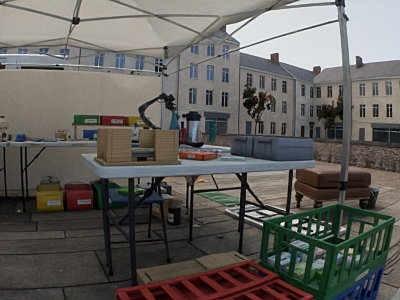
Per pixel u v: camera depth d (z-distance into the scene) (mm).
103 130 1172
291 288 966
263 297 991
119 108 3937
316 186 2856
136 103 4067
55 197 2815
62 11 2808
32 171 3382
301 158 1549
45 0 2578
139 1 2917
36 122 3366
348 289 1003
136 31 3515
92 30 3246
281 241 1137
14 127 3215
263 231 1235
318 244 964
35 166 3400
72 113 3604
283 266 1160
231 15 2695
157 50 4114
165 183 3999
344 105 1642
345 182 1652
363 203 2914
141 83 4061
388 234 1208
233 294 940
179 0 2616
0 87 3057
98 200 3056
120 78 3881
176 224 2672
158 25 3308
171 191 4012
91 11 2953
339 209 1506
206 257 1748
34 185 3404
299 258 1217
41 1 2567
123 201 1699
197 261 1702
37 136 3388
